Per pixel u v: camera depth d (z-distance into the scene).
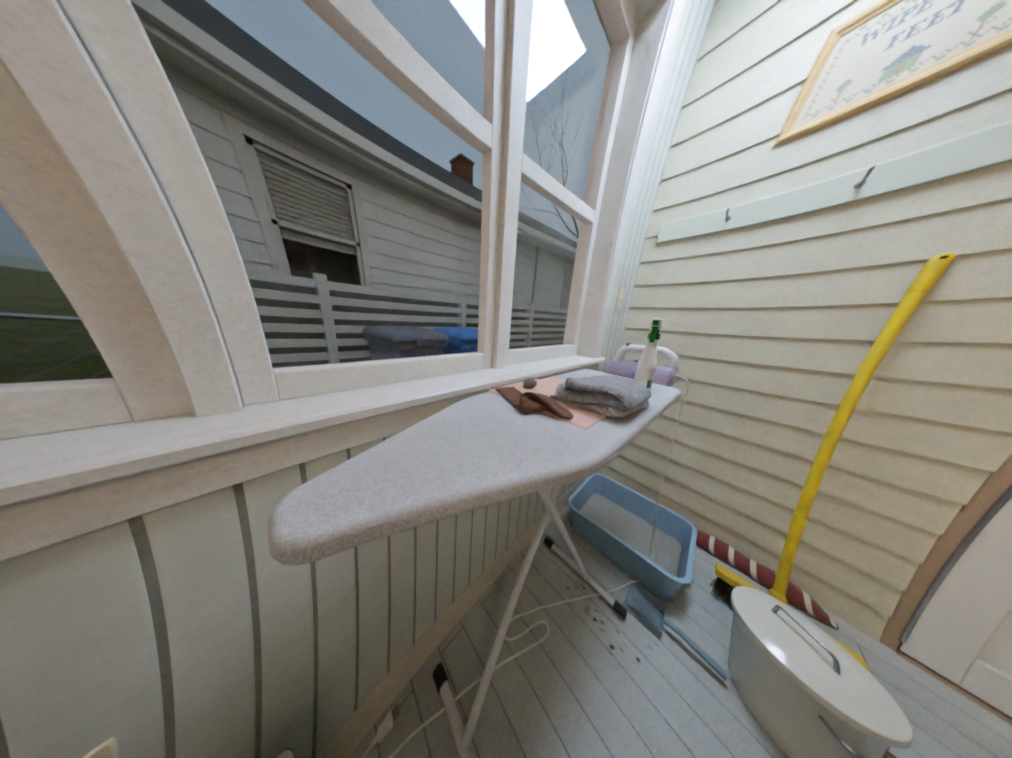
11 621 0.333
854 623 1.084
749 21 1.050
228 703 0.481
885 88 0.895
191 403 0.398
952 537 0.934
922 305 0.884
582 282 1.150
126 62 0.345
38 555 0.326
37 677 0.356
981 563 0.924
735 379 1.136
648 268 1.303
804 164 0.979
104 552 0.348
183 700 0.442
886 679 0.976
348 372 0.536
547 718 0.742
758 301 1.061
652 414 0.585
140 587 0.374
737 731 0.790
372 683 0.689
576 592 1.004
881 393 0.937
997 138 0.819
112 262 0.354
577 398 0.570
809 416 1.028
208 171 0.380
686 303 1.211
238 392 0.423
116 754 0.418
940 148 0.851
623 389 0.532
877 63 0.905
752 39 1.048
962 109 0.848
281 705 0.542
